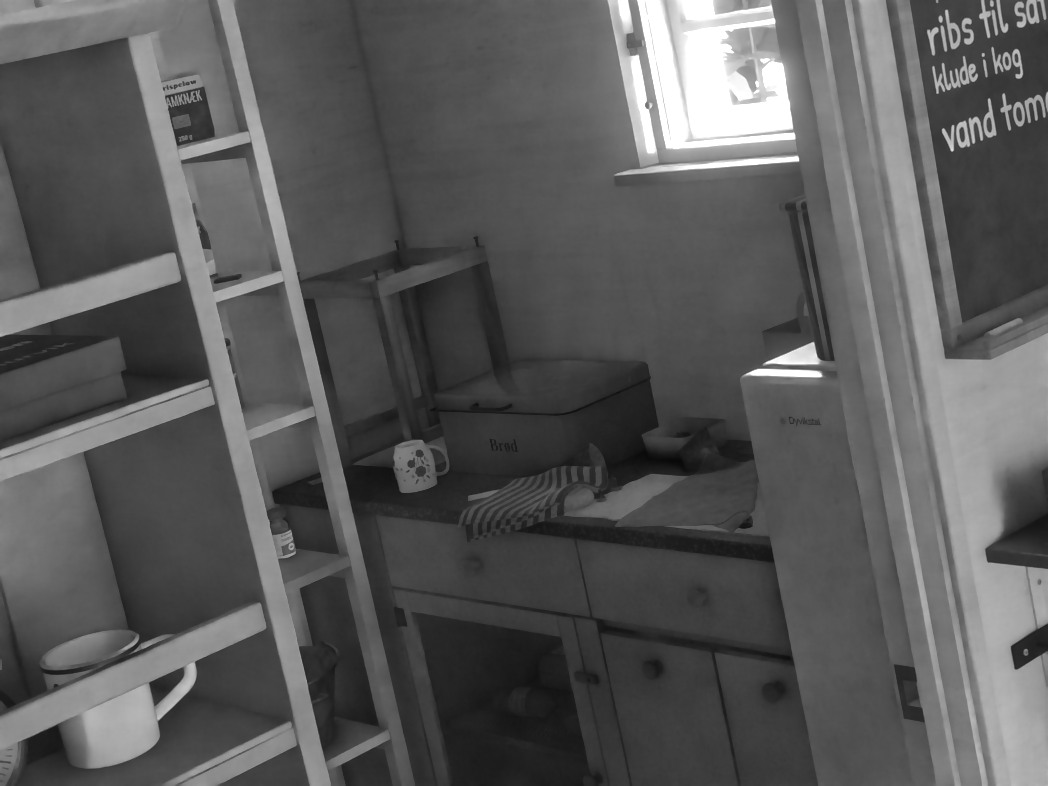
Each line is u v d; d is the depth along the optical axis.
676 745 3.797
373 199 4.702
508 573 4.016
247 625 1.512
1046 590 2.507
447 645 4.254
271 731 1.526
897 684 2.483
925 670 2.429
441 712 4.399
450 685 4.287
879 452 2.381
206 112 4.120
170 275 1.463
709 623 3.633
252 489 1.504
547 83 4.260
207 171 4.417
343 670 4.555
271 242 4.159
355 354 4.680
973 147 2.384
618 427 4.151
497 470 4.250
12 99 1.570
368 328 4.702
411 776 4.407
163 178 1.451
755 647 3.592
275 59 4.522
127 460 1.605
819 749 3.283
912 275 2.312
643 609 3.753
